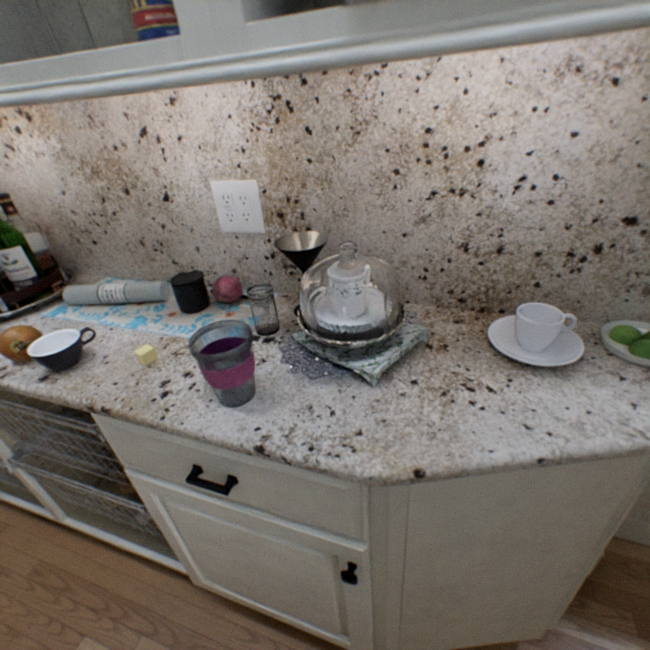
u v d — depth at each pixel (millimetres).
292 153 761
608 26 311
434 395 608
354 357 668
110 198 994
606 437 511
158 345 806
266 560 818
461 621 862
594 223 647
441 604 801
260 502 671
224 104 753
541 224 676
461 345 713
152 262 1072
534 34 327
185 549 976
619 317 718
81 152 942
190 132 812
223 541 844
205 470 677
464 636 916
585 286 708
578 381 606
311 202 806
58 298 1065
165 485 786
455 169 675
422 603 790
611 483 594
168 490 788
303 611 918
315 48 397
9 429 1095
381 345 689
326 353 682
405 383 638
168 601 1207
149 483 803
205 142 813
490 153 643
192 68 453
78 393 692
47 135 949
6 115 959
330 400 619
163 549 1215
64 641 1147
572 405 564
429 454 513
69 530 1444
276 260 921
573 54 541
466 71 592
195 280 874
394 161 703
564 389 593
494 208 689
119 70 490
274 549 770
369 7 366
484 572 733
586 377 612
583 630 1060
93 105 857
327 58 390
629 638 1040
